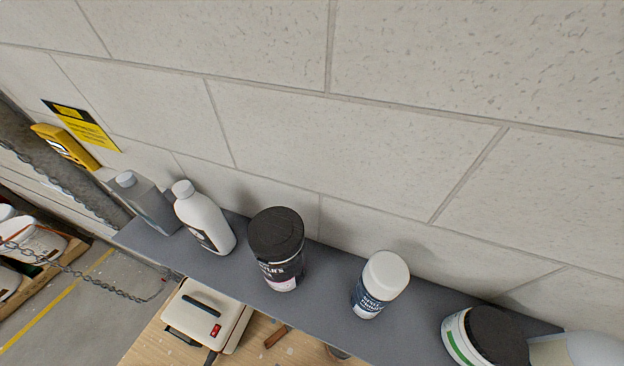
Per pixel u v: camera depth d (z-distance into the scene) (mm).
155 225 544
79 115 560
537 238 301
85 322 1617
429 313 446
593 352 280
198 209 411
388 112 255
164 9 269
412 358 394
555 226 278
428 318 439
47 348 1508
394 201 355
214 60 294
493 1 165
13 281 1665
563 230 277
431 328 427
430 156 274
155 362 780
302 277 477
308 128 315
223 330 686
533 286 374
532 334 419
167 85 363
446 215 334
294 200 466
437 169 284
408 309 451
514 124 216
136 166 667
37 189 1498
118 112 482
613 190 224
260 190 490
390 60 217
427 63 207
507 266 363
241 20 244
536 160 231
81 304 1704
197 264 522
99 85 437
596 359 275
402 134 268
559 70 177
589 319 380
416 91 228
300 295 471
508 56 183
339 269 511
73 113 565
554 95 189
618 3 145
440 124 242
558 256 309
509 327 342
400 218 379
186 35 283
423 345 408
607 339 285
